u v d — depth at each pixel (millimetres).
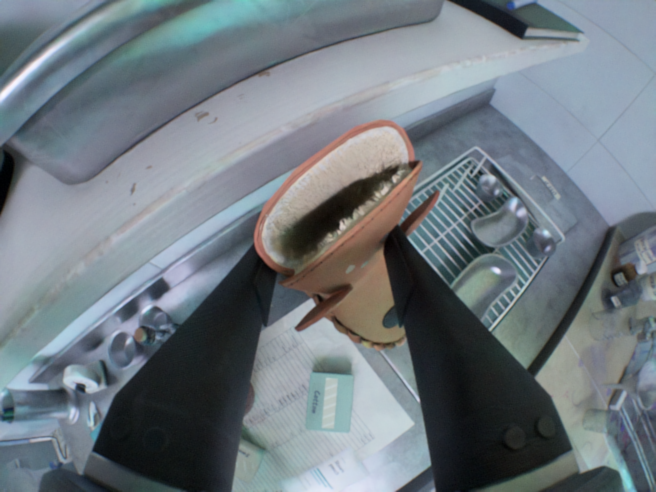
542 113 561
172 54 62
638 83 263
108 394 383
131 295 411
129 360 415
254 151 79
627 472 227
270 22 74
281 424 380
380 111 99
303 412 389
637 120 313
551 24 126
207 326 50
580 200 549
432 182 554
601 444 283
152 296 451
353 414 386
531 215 520
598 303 414
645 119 292
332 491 327
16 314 54
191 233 421
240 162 78
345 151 70
